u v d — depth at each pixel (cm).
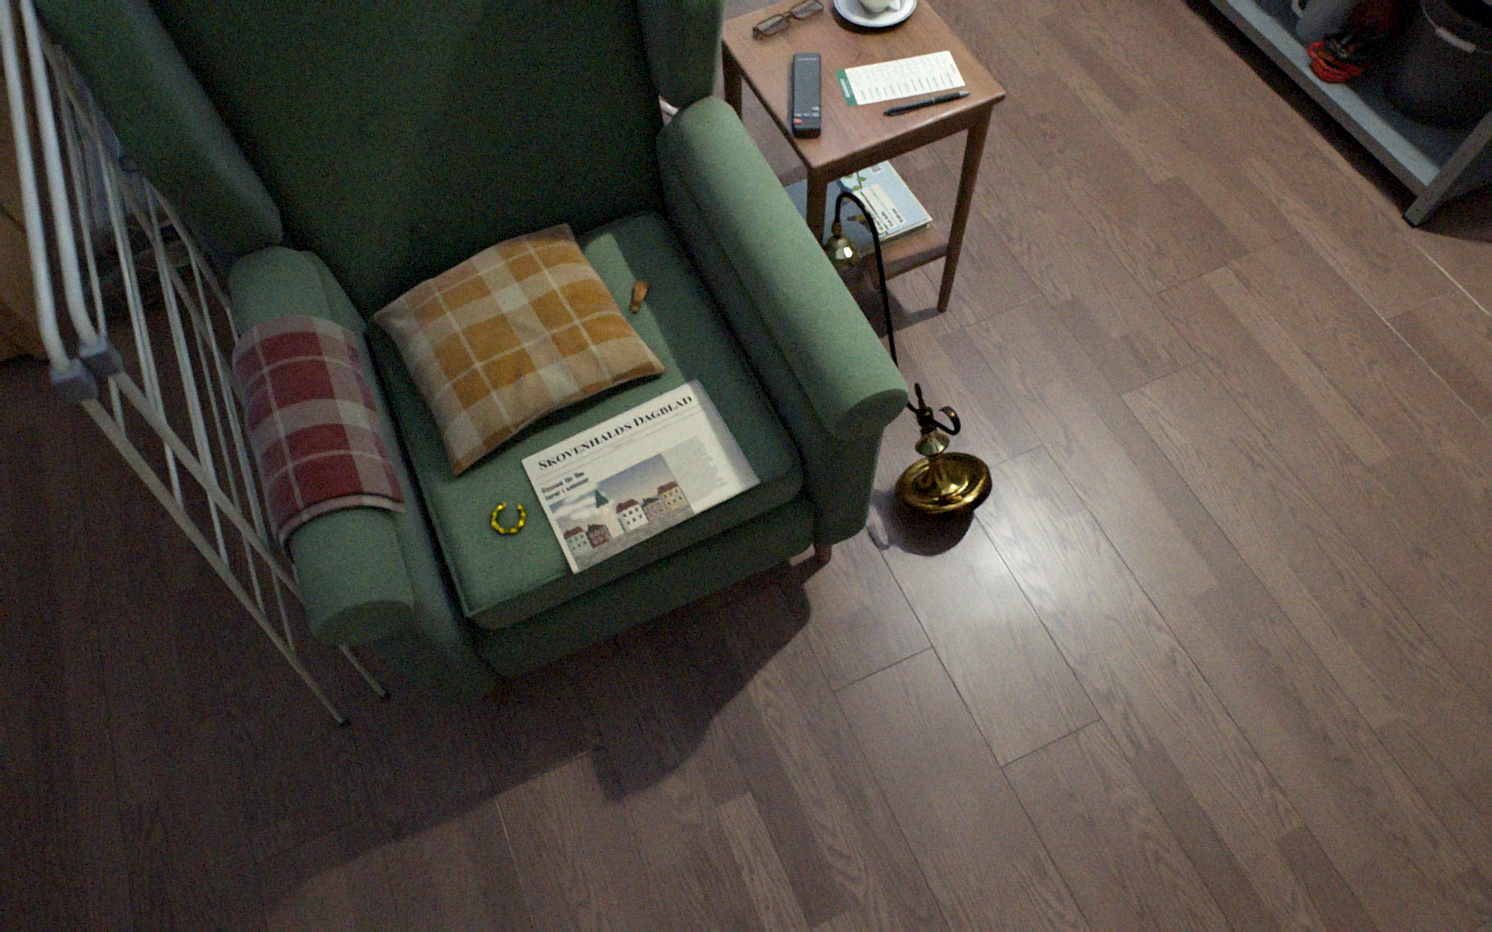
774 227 123.2
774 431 130.6
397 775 154.8
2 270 186.9
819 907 143.3
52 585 173.1
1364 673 156.3
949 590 165.8
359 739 157.8
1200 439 177.6
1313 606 161.9
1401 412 178.6
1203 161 209.7
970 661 159.8
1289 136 212.2
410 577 111.7
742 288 129.8
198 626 168.3
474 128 132.6
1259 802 147.7
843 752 153.7
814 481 132.3
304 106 121.2
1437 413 178.2
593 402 133.4
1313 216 201.3
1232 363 185.1
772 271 121.1
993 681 158.1
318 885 147.5
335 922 145.0
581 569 121.4
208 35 111.0
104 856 150.8
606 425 131.0
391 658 117.1
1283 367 184.2
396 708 160.0
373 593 103.0
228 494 180.4
